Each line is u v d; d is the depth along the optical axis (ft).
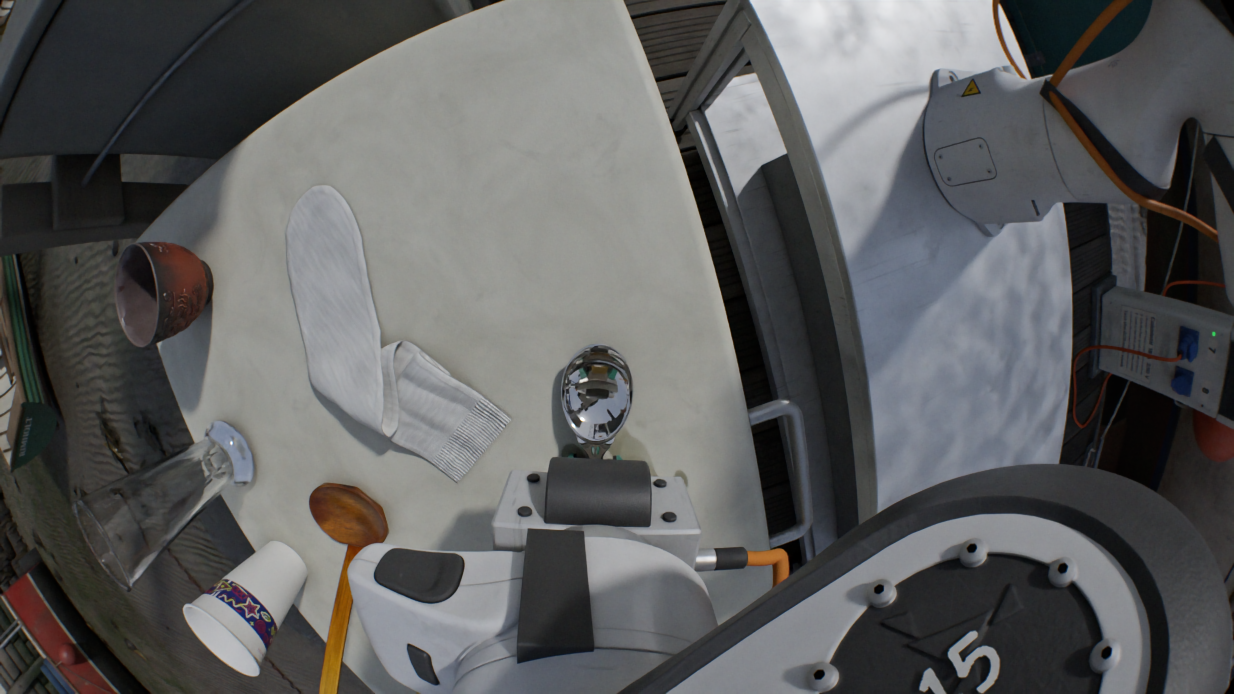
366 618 0.365
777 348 2.155
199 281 0.691
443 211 0.756
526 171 0.742
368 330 0.801
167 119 0.701
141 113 0.582
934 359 1.150
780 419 2.308
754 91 1.795
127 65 0.392
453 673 0.340
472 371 0.834
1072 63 0.355
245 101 0.913
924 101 0.943
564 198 0.755
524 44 0.677
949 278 1.084
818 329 1.945
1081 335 2.631
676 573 0.395
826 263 1.205
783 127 1.107
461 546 0.942
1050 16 1.398
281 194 0.732
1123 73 0.239
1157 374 1.659
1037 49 1.787
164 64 0.501
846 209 1.038
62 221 0.501
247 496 0.922
